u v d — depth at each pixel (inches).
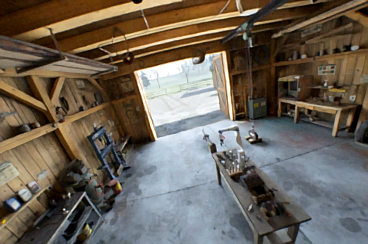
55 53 56.89
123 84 190.44
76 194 82.55
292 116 184.75
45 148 84.14
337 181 80.14
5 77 69.34
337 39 114.28
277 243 52.71
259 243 50.38
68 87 119.01
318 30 127.23
